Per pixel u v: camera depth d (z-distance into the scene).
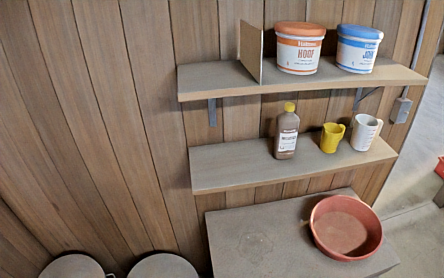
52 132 0.796
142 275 1.068
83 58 0.669
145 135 0.864
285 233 1.018
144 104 0.793
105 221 1.115
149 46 0.684
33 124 0.764
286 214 1.104
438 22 0.715
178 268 1.103
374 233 0.902
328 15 0.686
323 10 0.676
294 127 0.745
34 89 0.692
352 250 0.897
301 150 0.860
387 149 0.828
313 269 0.862
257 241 0.998
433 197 1.864
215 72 0.648
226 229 1.061
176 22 0.655
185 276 1.068
